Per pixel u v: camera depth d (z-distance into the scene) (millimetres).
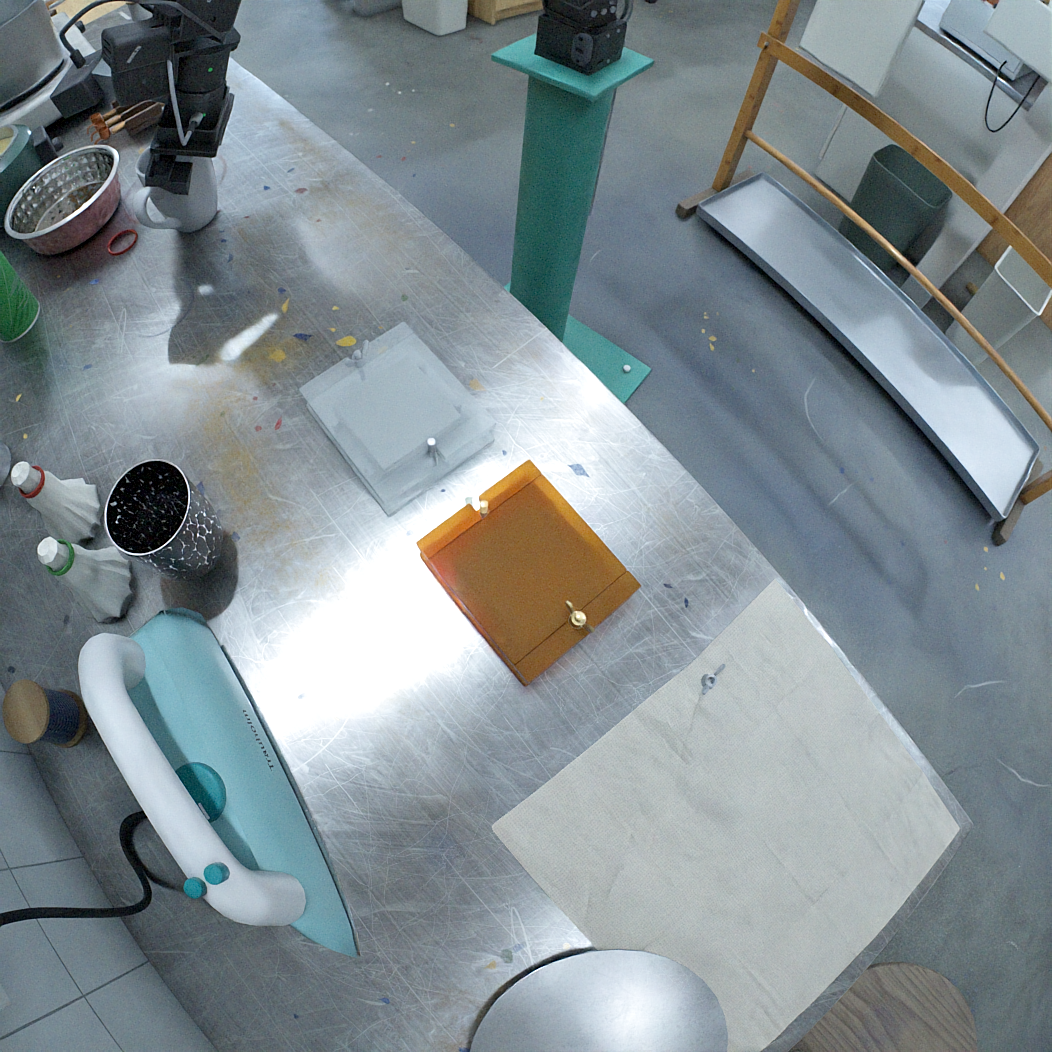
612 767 441
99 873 380
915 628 1379
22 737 360
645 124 2042
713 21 2523
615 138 1990
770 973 378
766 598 495
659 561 503
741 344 1660
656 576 499
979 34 1164
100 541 483
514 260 1157
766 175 1867
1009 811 1195
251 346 561
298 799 414
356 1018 358
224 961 366
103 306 578
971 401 1596
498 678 464
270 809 368
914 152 1183
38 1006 223
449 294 592
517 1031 351
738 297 1728
